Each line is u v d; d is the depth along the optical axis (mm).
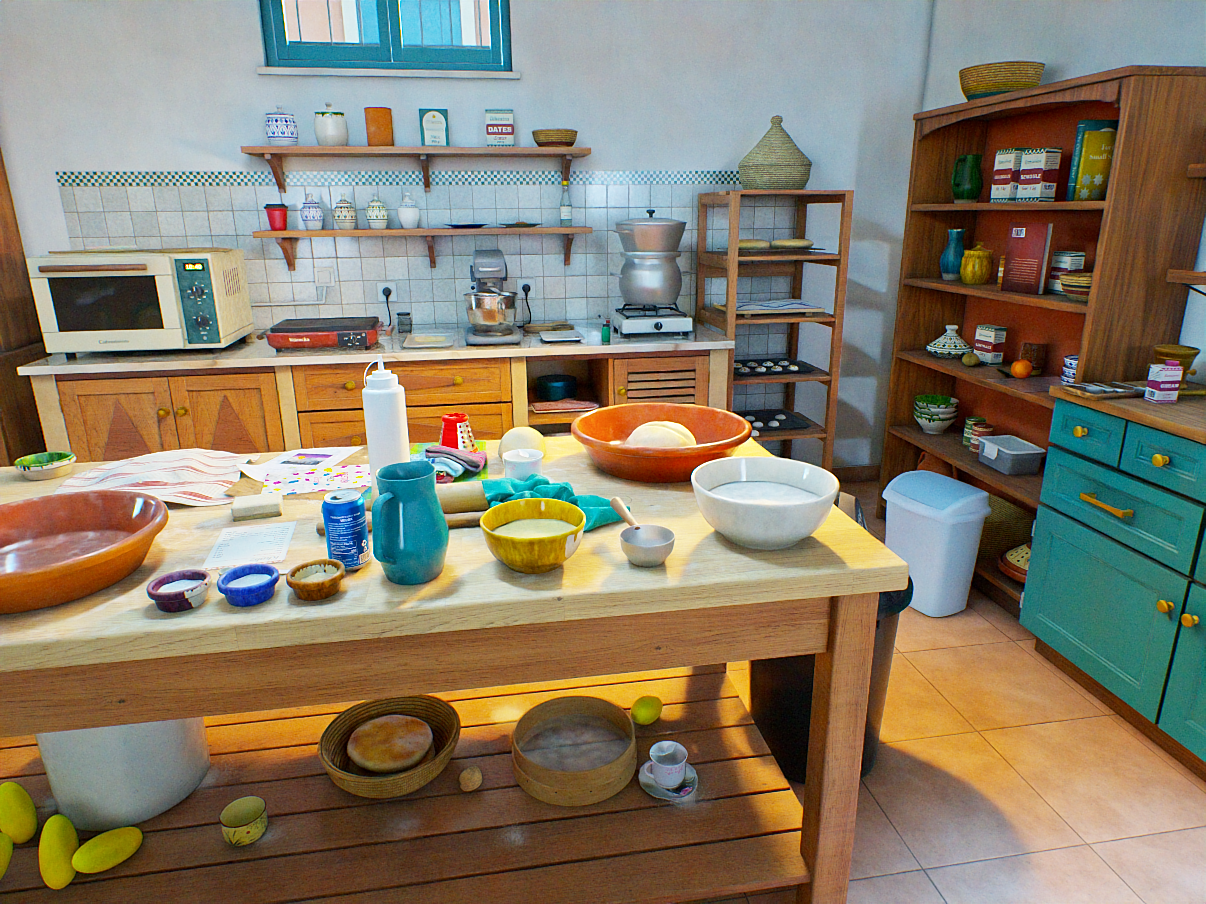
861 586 1230
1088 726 2156
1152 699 2012
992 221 3163
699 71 3412
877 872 1688
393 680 1192
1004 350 3136
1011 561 2760
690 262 3646
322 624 1097
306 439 2994
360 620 1105
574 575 1209
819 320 3316
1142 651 2042
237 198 3252
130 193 3181
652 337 3225
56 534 1330
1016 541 2965
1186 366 2178
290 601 1136
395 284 3450
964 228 3267
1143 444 1999
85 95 3060
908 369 3413
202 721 1700
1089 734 2124
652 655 1256
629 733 1769
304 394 2944
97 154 3125
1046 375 2859
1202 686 1874
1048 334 2889
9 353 2995
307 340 2938
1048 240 2571
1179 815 1839
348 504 1196
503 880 1434
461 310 3536
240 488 1579
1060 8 2754
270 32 3145
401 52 3247
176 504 1521
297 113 3200
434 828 1556
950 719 2193
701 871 1449
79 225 3184
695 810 1597
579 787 1600
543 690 2005
